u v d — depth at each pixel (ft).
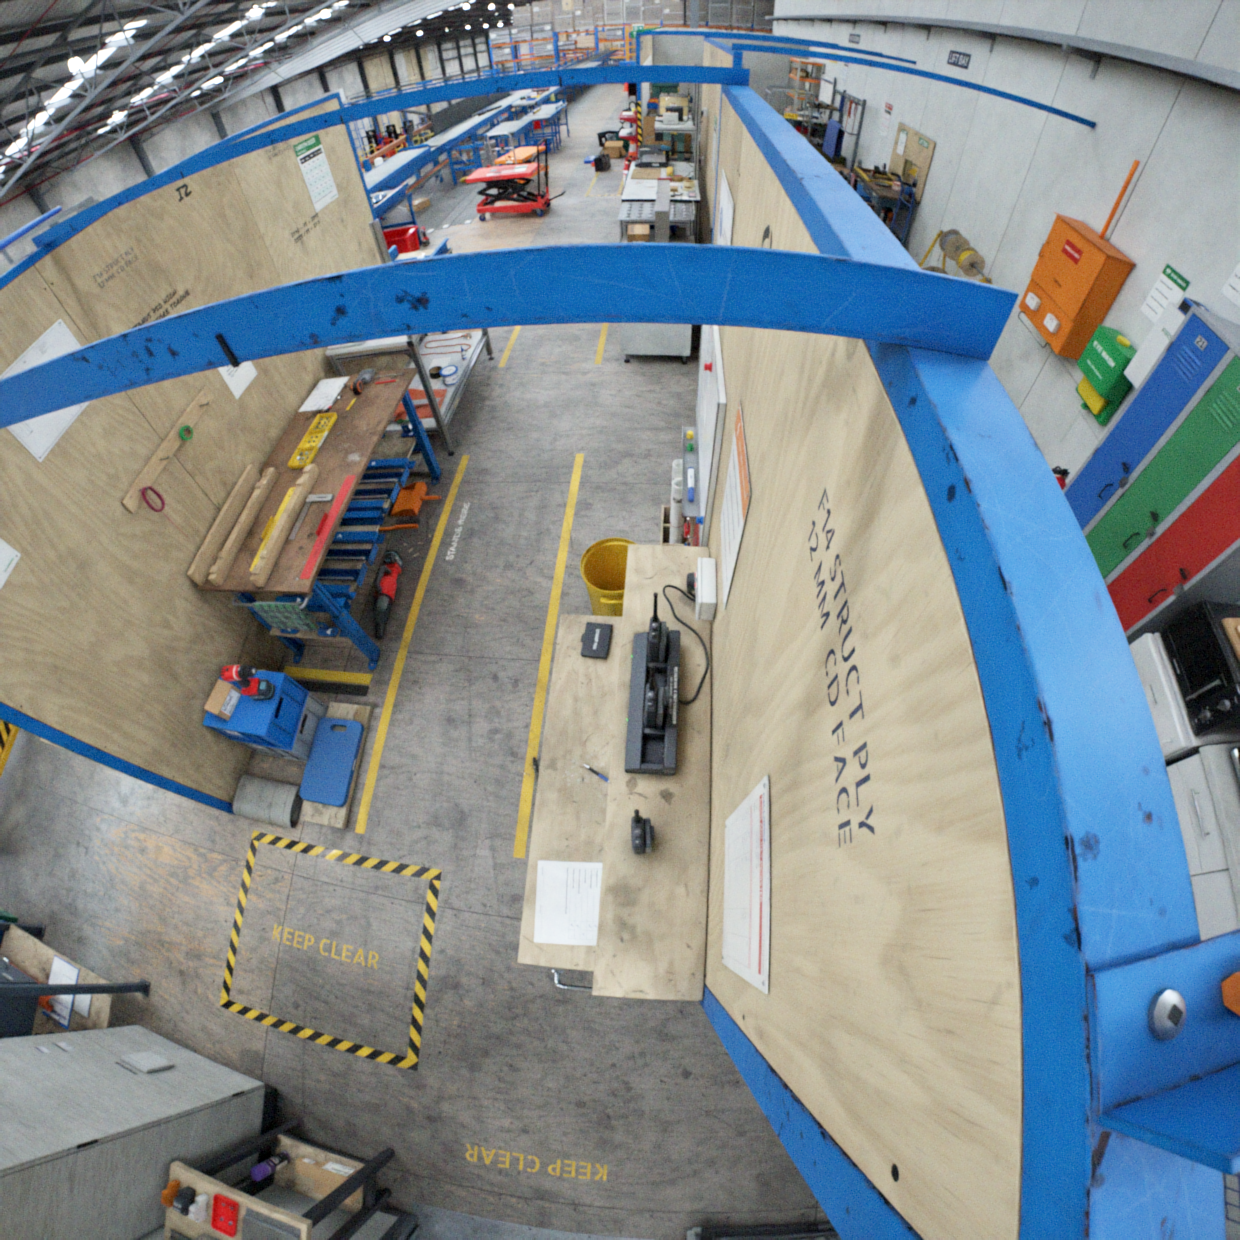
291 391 8.156
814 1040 0.901
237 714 6.568
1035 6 6.010
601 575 8.568
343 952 6.185
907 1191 0.430
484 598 9.143
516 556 9.582
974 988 0.449
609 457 10.818
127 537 5.117
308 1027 5.581
